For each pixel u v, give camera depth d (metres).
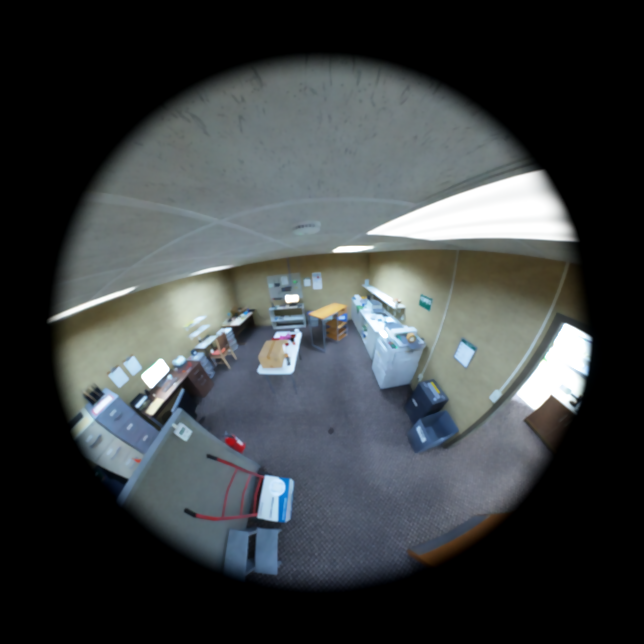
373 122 0.067
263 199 0.251
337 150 0.119
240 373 2.944
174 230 0.244
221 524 0.406
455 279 1.207
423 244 1.151
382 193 0.249
